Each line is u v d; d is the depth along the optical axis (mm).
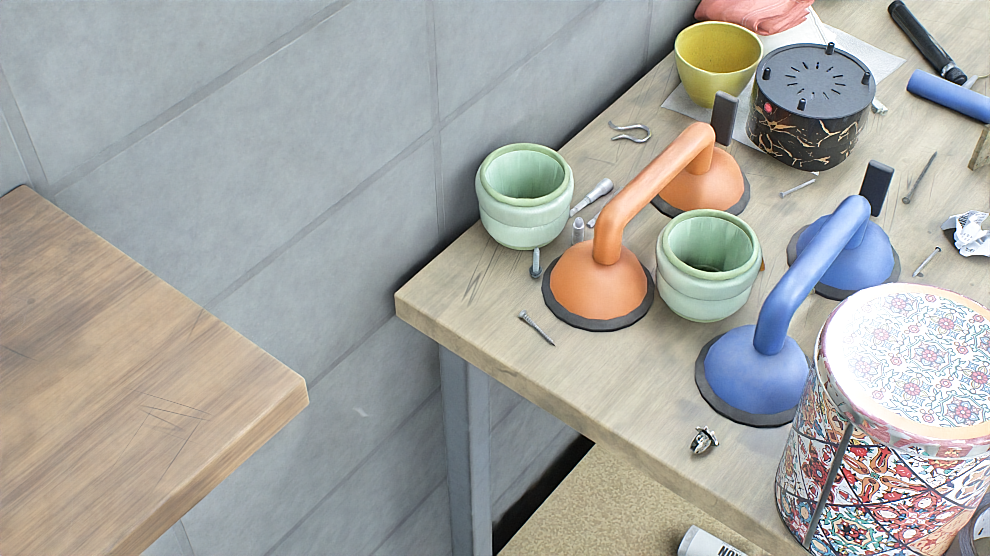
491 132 1227
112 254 719
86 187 810
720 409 1075
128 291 698
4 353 666
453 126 1160
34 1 707
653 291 1174
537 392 1110
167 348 669
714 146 1331
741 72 1309
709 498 1027
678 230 1152
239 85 885
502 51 1168
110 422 634
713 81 1317
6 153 743
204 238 936
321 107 977
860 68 1294
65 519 593
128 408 640
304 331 1119
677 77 1417
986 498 950
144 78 805
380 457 1381
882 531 908
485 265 1205
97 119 789
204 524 1139
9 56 711
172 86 830
